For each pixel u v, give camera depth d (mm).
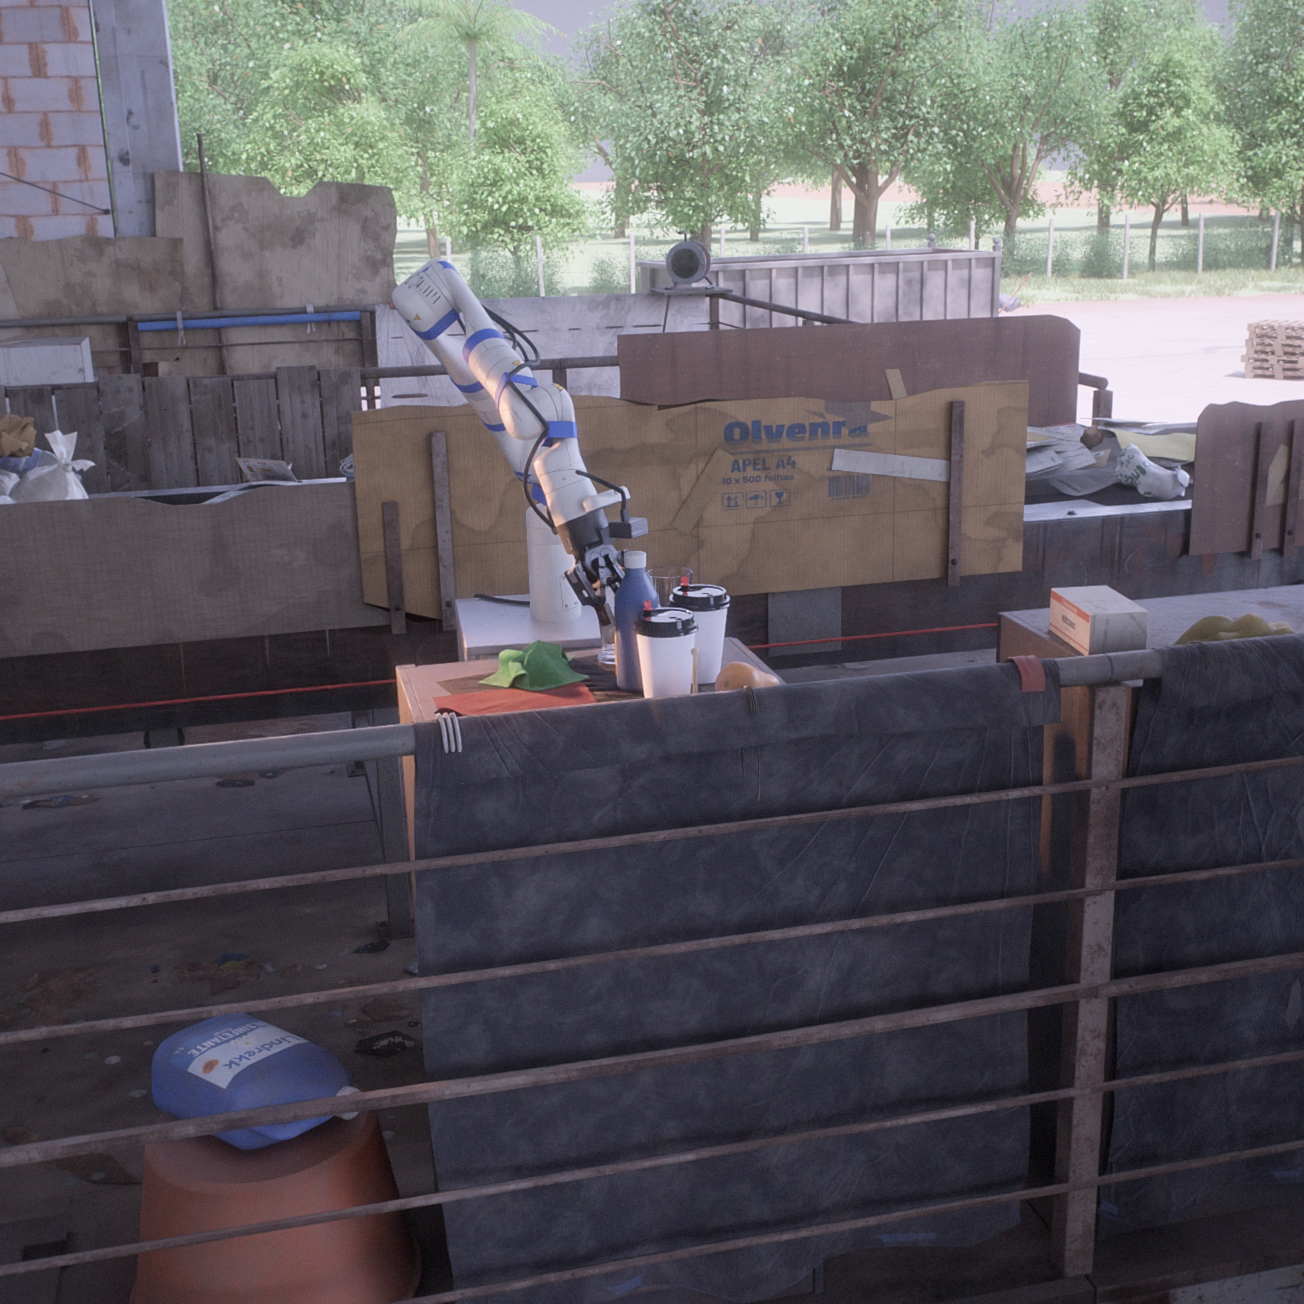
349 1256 2441
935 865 2389
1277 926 2575
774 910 2342
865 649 3878
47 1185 2886
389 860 3730
